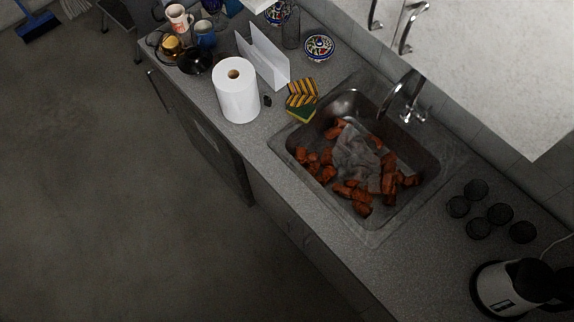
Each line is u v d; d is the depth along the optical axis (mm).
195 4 1809
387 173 1545
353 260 1352
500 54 765
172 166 2505
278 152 1509
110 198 2432
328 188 1635
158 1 1745
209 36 1641
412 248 1363
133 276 2249
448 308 1286
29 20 2819
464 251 1355
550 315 1271
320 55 1612
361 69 1647
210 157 2245
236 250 2292
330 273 1888
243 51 1636
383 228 1389
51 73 2802
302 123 1557
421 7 825
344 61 1669
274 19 1690
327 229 1395
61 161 2536
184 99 1727
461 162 1478
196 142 2302
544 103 758
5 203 2435
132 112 2664
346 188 1583
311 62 1671
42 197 2445
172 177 2476
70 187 2466
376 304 1555
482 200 1423
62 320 2167
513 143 883
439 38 857
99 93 2728
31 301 2209
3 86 2768
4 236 2355
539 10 655
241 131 1552
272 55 1609
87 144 2579
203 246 2305
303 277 2225
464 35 802
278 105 1594
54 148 2573
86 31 2941
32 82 2776
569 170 1221
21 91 2749
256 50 1695
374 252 1361
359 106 1675
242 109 1479
